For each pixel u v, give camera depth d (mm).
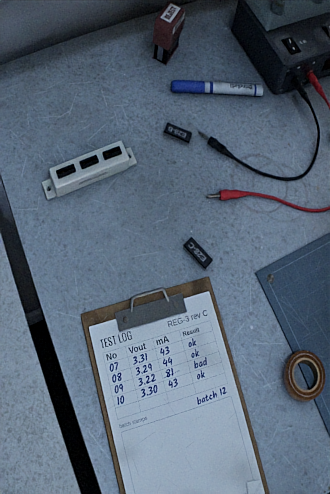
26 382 561
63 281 594
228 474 528
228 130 654
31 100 667
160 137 650
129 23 708
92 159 613
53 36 708
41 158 641
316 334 573
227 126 655
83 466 1399
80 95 669
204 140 649
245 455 534
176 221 615
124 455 535
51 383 1464
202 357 564
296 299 585
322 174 636
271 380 561
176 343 568
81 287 592
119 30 704
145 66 684
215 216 617
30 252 604
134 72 681
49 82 676
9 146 647
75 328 578
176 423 544
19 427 548
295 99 671
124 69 682
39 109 663
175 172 635
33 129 654
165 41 646
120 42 697
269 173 635
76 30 716
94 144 646
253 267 599
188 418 545
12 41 686
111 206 621
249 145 647
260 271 595
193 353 565
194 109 663
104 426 548
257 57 668
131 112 661
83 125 655
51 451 540
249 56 685
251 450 535
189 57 689
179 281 594
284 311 581
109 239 609
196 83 658
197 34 703
